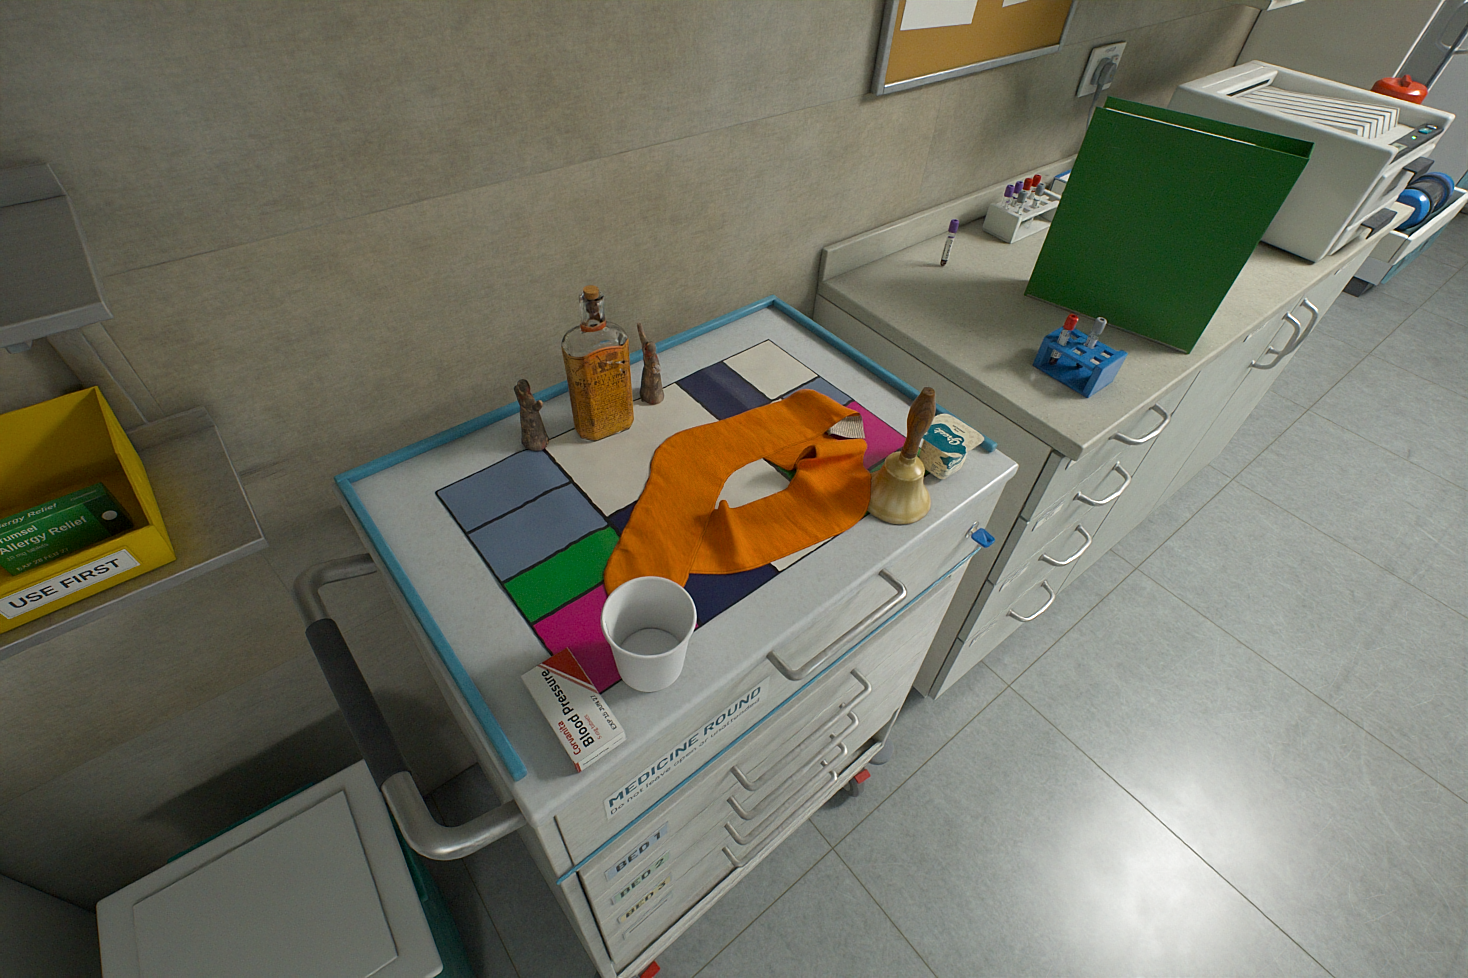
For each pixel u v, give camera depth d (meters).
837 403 0.895
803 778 1.096
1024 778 1.570
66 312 0.465
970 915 1.377
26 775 0.875
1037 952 1.340
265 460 0.830
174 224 0.644
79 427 0.658
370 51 0.660
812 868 1.421
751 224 1.100
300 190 0.691
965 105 1.259
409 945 0.868
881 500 0.785
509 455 0.829
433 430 0.954
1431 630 1.907
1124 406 1.065
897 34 1.041
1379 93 1.523
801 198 1.136
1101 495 1.392
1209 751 1.636
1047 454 1.048
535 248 0.889
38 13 0.520
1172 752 1.630
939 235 1.421
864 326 1.240
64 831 0.960
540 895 1.363
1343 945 1.374
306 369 0.797
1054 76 1.378
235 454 0.804
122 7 0.544
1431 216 1.923
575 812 0.605
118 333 0.666
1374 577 2.026
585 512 0.772
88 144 0.577
